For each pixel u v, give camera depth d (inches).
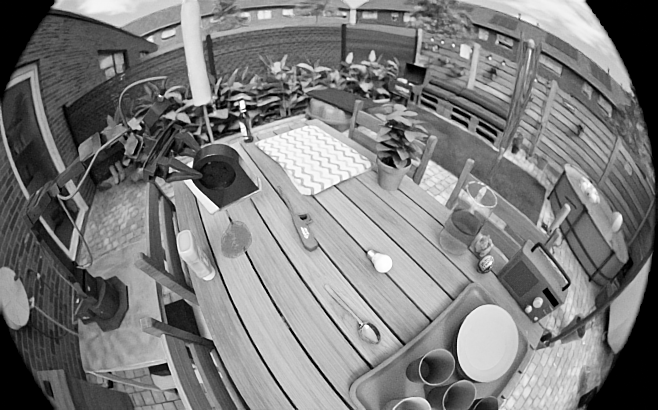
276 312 18.27
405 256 22.40
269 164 34.19
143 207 68.43
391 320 17.54
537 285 13.75
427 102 135.92
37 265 19.88
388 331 16.80
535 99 81.92
